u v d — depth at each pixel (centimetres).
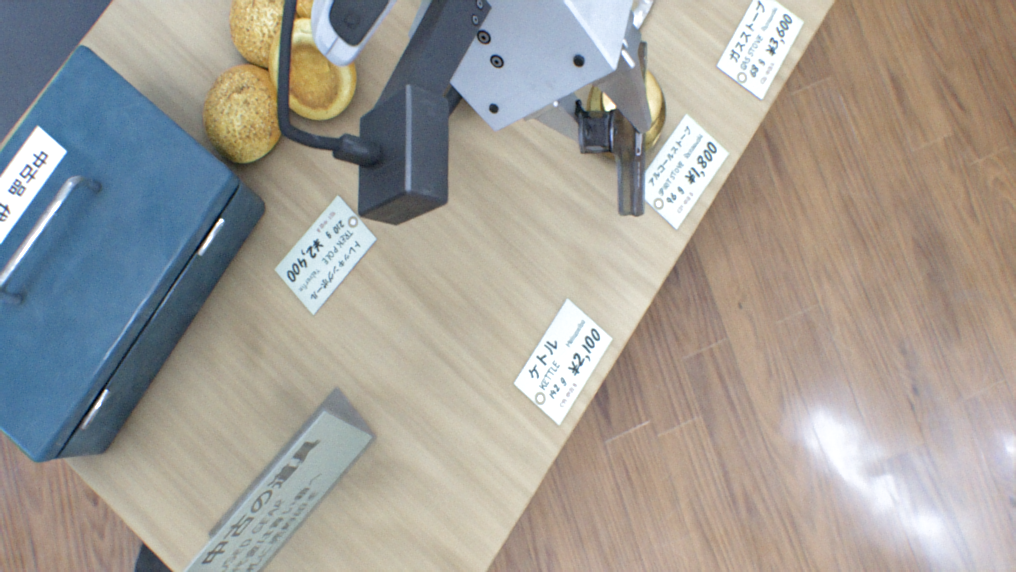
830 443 125.1
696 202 57.2
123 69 58.5
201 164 48.6
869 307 128.9
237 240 54.6
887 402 126.3
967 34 137.2
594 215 56.9
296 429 54.2
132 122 49.0
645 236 56.7
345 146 26.8
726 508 123.3
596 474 123.9
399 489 53.5
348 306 55.6
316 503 53.3
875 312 128.7
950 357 127.6
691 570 121.6
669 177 57.3
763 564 121.9
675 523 122.8
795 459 124.6
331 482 52.7
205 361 54.9
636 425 125.3
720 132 58.1
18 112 99.6
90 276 47.3
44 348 46.6
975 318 128.7
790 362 127.2
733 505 123.3
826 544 122.5
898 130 134.1
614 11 33.2
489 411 54.5
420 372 54.9
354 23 30.5
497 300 55.8
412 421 54.3
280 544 52.3
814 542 122.5
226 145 54.8
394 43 59.0
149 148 48.7
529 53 33.8
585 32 31.6
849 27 137.2
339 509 53.3
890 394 126.5
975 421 125.9
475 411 54.5
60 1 102.2
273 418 54.3
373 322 55.5
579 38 32.0
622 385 126.3
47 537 121.6
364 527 53.1
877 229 131.1
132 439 53.9
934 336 128.2
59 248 47.6
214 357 54.9
